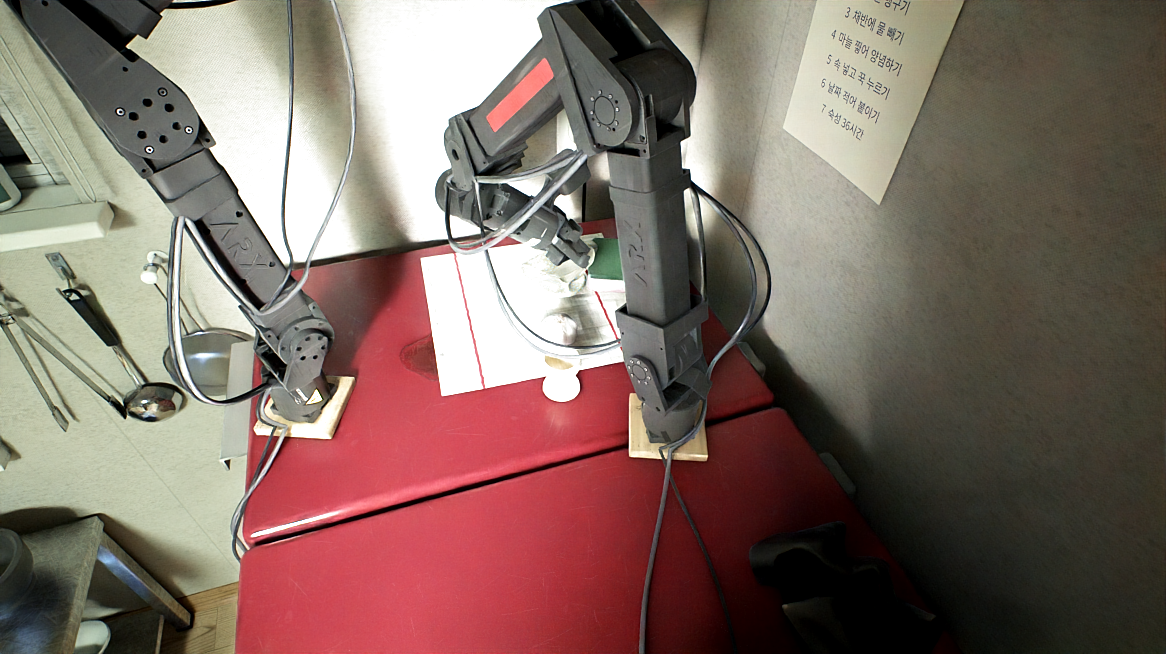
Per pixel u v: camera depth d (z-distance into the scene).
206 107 0.792
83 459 1.102
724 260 1.037
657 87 0.476
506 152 0.665
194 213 0.498
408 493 0.656
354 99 0.631
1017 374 0.560
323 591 0.574
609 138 0.493
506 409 0.739
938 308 0.630
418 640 0.545
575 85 0.489
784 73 0.785
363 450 0.690
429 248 0.973
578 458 0.710
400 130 0.894
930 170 0.604
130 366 1.007
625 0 0.504
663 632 0.556
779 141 0.825
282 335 0.622
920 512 0.716
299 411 0.690
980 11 0.521
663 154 0.512
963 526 0.658
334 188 0.920
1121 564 0.505
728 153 0.954
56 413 0.993
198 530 1.329
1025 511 0.581
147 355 1.004
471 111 0.647
